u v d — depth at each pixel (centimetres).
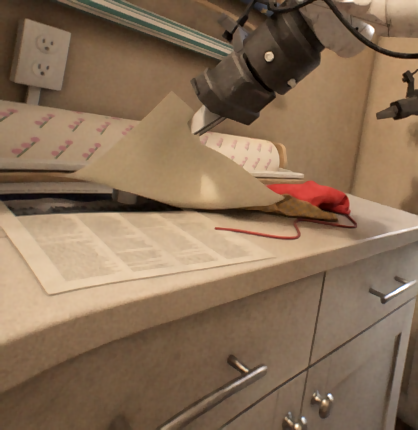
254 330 47.4
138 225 47.4
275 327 50.9
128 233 43.9
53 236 38.9
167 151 54.2
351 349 71.6
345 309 67.1
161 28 88.8
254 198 60.4
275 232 57.0
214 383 42.9
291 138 144.5
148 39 93.5
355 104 180.6
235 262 41.8
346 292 66.4
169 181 55.6
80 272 32.5
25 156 63.3
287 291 51.9
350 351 71.3
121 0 81.6
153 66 95.5
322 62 153.9
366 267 71.8
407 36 41.6
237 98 49.3
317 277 57.8
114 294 30.2
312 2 41.3
